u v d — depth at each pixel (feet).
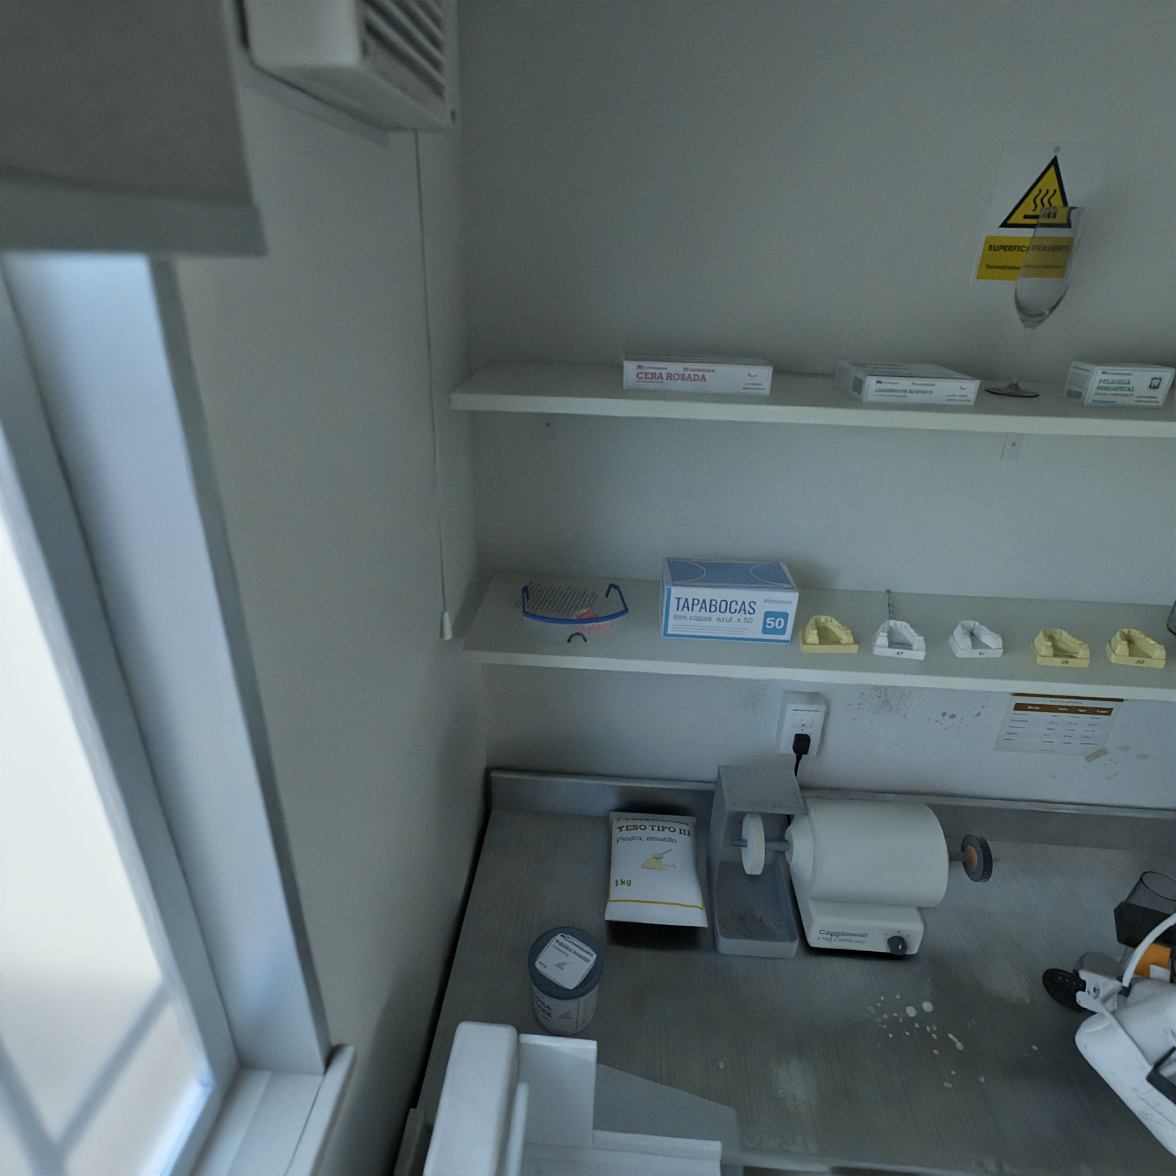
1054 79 2.927
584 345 3.513
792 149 3.096
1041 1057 3.285
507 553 4.021
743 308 3.387
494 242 3.344
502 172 3.217
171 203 0.951
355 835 2.258
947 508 3.726
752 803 3.730
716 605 3.325
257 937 1.837
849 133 3.056
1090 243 3.165
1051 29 2.860
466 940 3.783
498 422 3.708
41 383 1.245
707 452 3.695
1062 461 3.579
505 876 4.181
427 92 1.861
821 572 3.932
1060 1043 3.347
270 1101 2.015
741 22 2.921
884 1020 3.426
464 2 2.961
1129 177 3.051
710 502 3.808
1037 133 3.008
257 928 1.822
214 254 1.060
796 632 3.494
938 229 3.185
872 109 3.013
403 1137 2.820
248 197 1.167
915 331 3.372
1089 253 3.181
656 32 2.956
